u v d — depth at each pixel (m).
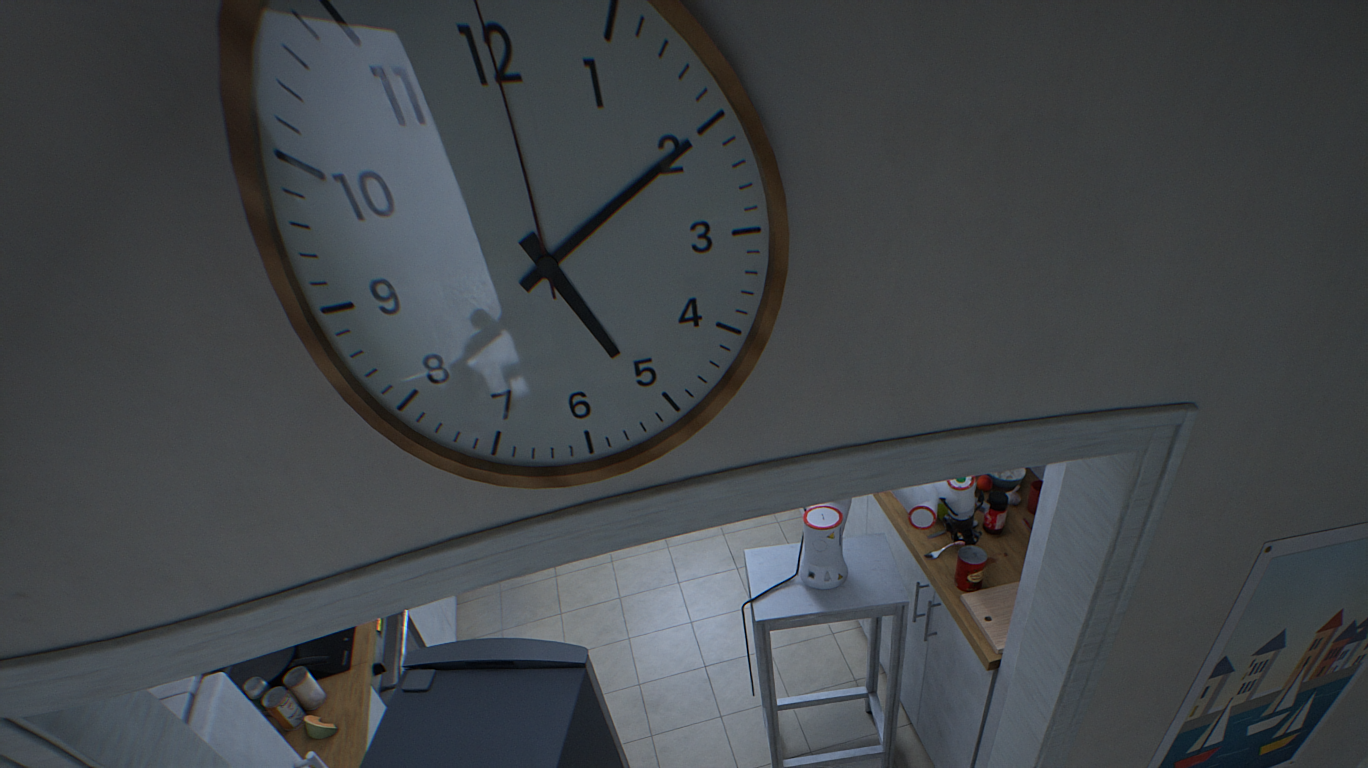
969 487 2.001
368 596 0.467
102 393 0.324
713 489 0.505
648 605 3.456
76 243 0.286
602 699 1.815
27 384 0.314
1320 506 0.784
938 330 0.475
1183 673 0.978
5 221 0.278
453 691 1.637
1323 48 0.397
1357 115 0.435
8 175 0.270
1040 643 0.913
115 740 0.500
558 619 3.403
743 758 2.942
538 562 0.504
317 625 0.466
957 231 0.421
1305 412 0.652
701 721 3.048
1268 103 0.410
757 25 0.306
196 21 0.256
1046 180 0.409
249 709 1.349
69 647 0.410
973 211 0.413
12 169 0.270
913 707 2.852
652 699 3.115
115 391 0.325
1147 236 0.459
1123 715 1.008
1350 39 0.398
